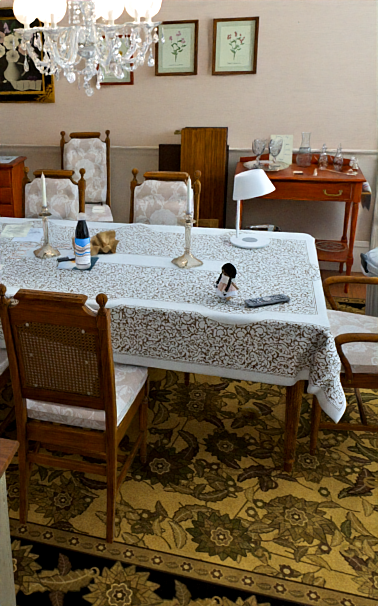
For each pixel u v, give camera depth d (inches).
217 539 91.41
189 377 128.46
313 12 162.65
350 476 102.08
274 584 83.85
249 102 174.74
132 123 187.30
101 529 94.33
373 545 88.98
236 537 91.56
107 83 184.94
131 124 187.49
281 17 165.42
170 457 108.62
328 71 165.89
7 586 71.15
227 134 176.18
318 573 85.09
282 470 104.22
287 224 182.01
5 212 196.01
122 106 186.64
